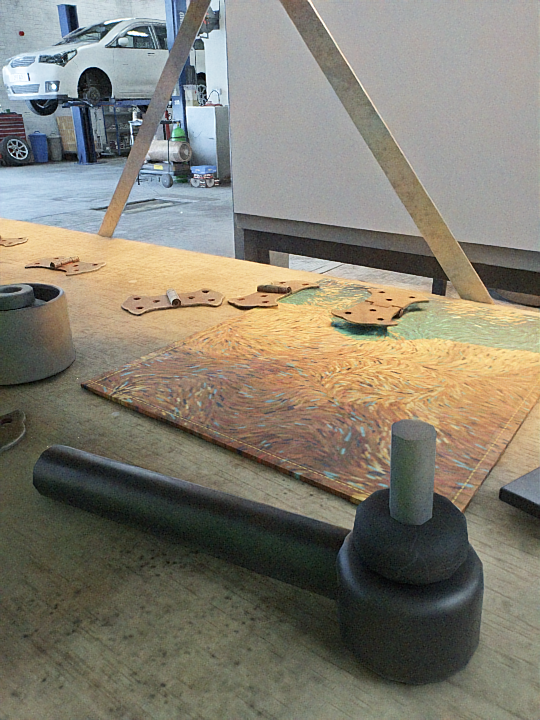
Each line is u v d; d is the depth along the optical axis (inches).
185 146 313.85
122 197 27.41
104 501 8.26
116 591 7.52
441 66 33.11
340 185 39.82
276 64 39.92
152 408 11.82
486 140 32.87
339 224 40.89
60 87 344.87
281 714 5.96
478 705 6.02
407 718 5.90
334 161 39.50
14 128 454.92
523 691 6.16
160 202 275.47
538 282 34.19
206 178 314.13
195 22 21.60
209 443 10.80
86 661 6.57
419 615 5.71
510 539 8.30
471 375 13.03
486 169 33.38
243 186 45.35
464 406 11.70
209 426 11.12
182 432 11.18
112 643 6.79
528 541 8.26
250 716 5.95
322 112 38.87
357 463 9.89
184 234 199.20
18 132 458.22
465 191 34.55
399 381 12.80
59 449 9.13
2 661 6.59
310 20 18.78
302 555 6.76
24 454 10.55
